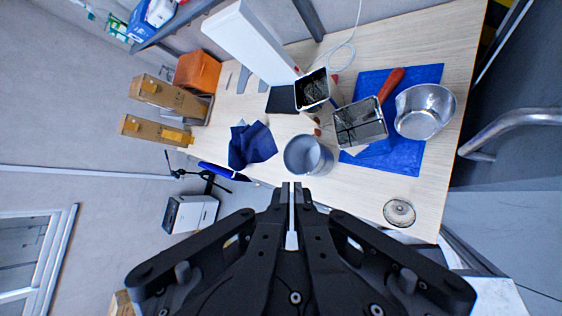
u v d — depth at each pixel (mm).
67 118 1298
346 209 575
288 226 117
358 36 657
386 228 1158
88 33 1306
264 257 65
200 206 1942
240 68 1070
